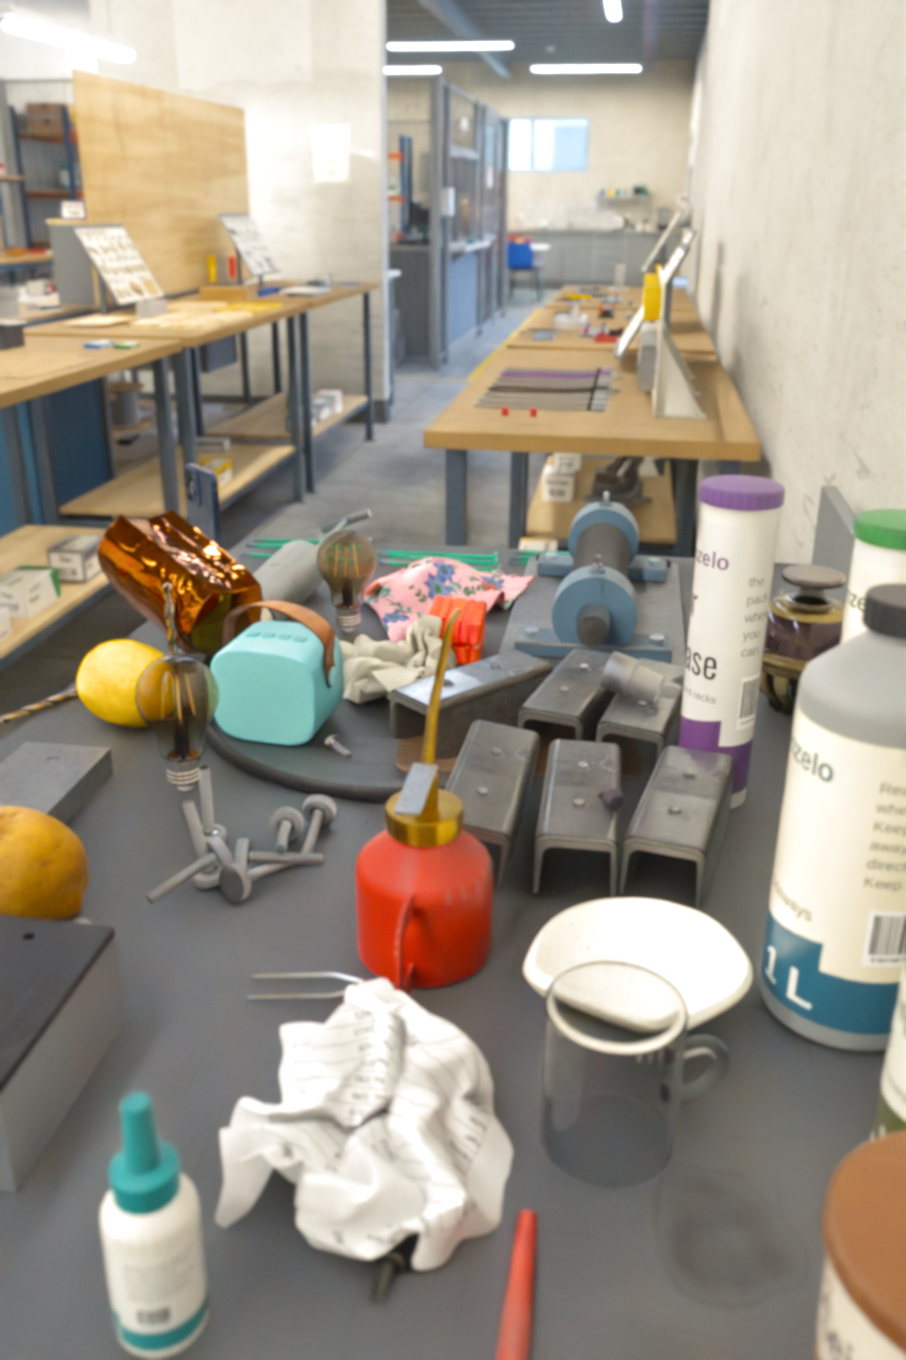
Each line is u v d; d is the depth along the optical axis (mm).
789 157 2275
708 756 814
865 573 696
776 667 967
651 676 890
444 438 2254
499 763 790
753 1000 646
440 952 642
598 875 765
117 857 781
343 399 6480
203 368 6111
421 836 632
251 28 6481
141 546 1010
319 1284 474
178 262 5393
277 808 846
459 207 10340
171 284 5330
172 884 725
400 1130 508
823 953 590
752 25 3360
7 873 668
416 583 1231
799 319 1983
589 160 18080
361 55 6447
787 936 607
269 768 882
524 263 15764
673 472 5010
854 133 1574
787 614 969
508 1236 497
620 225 18006
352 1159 507
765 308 2520
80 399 4570
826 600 975
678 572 1397
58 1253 487
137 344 3483
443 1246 477
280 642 933
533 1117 562
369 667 1032
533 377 2918
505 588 1306
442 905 631
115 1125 555
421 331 9437
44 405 3992
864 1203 406
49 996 550
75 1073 569
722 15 4924
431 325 9394
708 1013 588
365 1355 445
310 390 5339
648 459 4699
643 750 941
